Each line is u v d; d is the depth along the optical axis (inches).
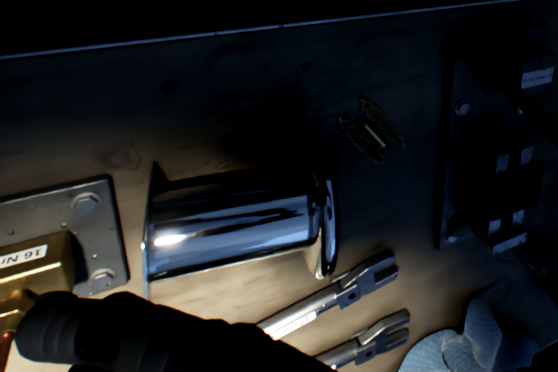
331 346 21.06
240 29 14.83
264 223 13.87
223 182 14.55
